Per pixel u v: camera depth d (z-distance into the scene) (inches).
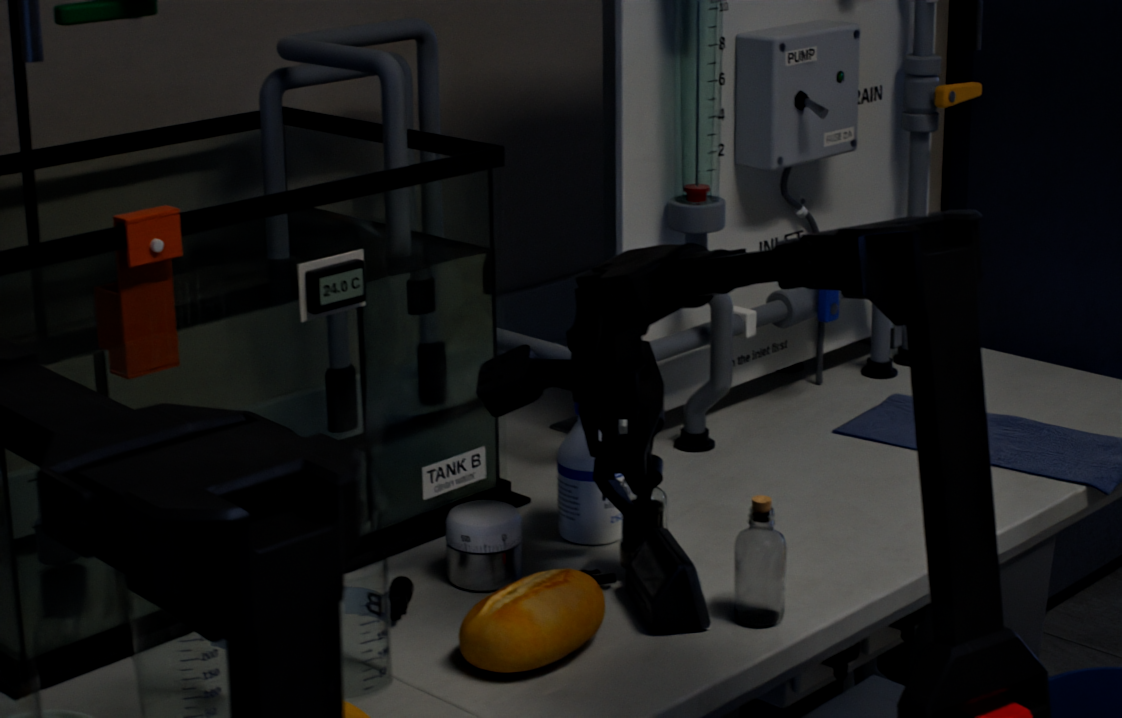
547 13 84.99
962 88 81.29
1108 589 134.10
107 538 29.36
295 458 30.01
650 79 71.05
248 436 31.34
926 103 81.22
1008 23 112.44
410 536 66.28
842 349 87.03
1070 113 119.62
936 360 45.58
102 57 69.25
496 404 59.77
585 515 65.50
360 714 49.19
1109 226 126.11
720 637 59.01
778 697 69.08
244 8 73.31
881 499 69.66
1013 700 47.99
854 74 76.75
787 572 63.60
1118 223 126.93
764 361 79.47
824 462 73.33
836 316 77.84
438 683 56.30
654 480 59.93
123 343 56.89
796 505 69.21
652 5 70.34
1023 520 67.70
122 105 70.26
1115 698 100.23
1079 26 118.41
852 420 77.54
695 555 65.04
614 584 62.86
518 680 56.43
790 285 47.62
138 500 28.45
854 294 45.74
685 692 55.59
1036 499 69.45
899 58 82.23
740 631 59.39
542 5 84.67
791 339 80.52
